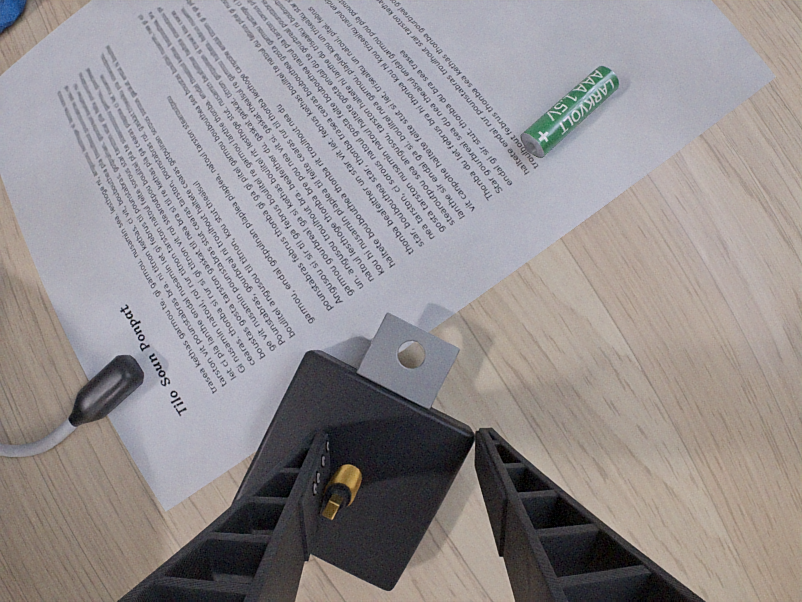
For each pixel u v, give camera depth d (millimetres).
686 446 153
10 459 163
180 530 158
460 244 162
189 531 158
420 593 153
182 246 167
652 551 150
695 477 152
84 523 160
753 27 165
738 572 147
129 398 163
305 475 111
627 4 168
